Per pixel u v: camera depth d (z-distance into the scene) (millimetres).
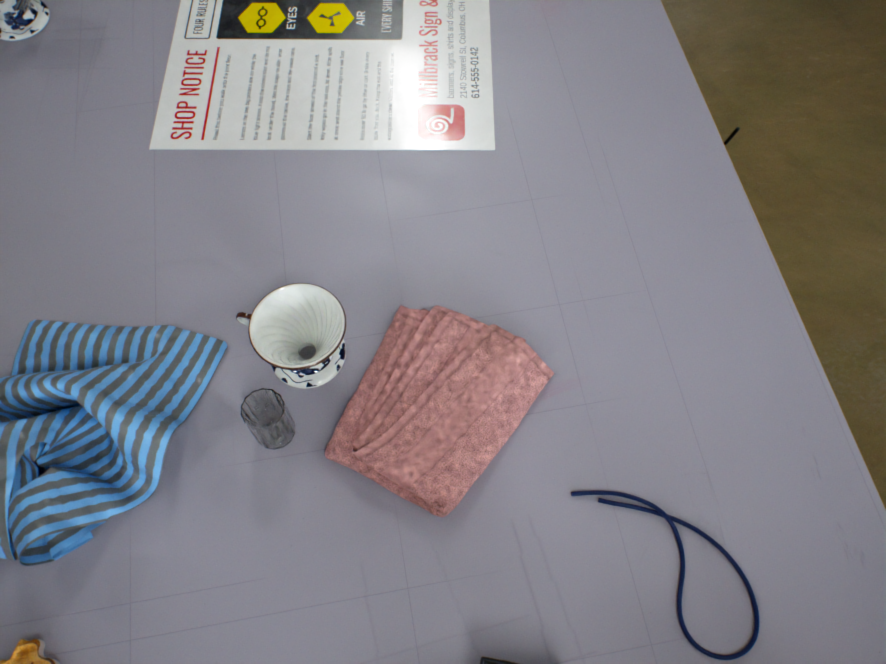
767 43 2478
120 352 962
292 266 1038
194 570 860
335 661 819
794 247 2130
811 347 991
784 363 981
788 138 2303
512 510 893
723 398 958
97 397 857
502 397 928
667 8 2546
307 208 1081
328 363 963
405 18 1249
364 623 836
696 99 1179
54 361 962
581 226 1072
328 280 1029
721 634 835
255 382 962
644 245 1059
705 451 927
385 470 874
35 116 1151
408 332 973
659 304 1017
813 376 973
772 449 929
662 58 1216
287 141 1133
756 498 902
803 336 998
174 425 886
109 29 1233
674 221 1077
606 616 842
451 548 873
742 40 2483
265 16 1248
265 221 1070
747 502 900
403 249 1052
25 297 1013
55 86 1177
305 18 1247
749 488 908
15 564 861
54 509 827
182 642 826
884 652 829
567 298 1020
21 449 835
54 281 1024
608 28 1245
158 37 1226
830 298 2058
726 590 856
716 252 1055
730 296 1024
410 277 1032
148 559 865
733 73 2419
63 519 827
